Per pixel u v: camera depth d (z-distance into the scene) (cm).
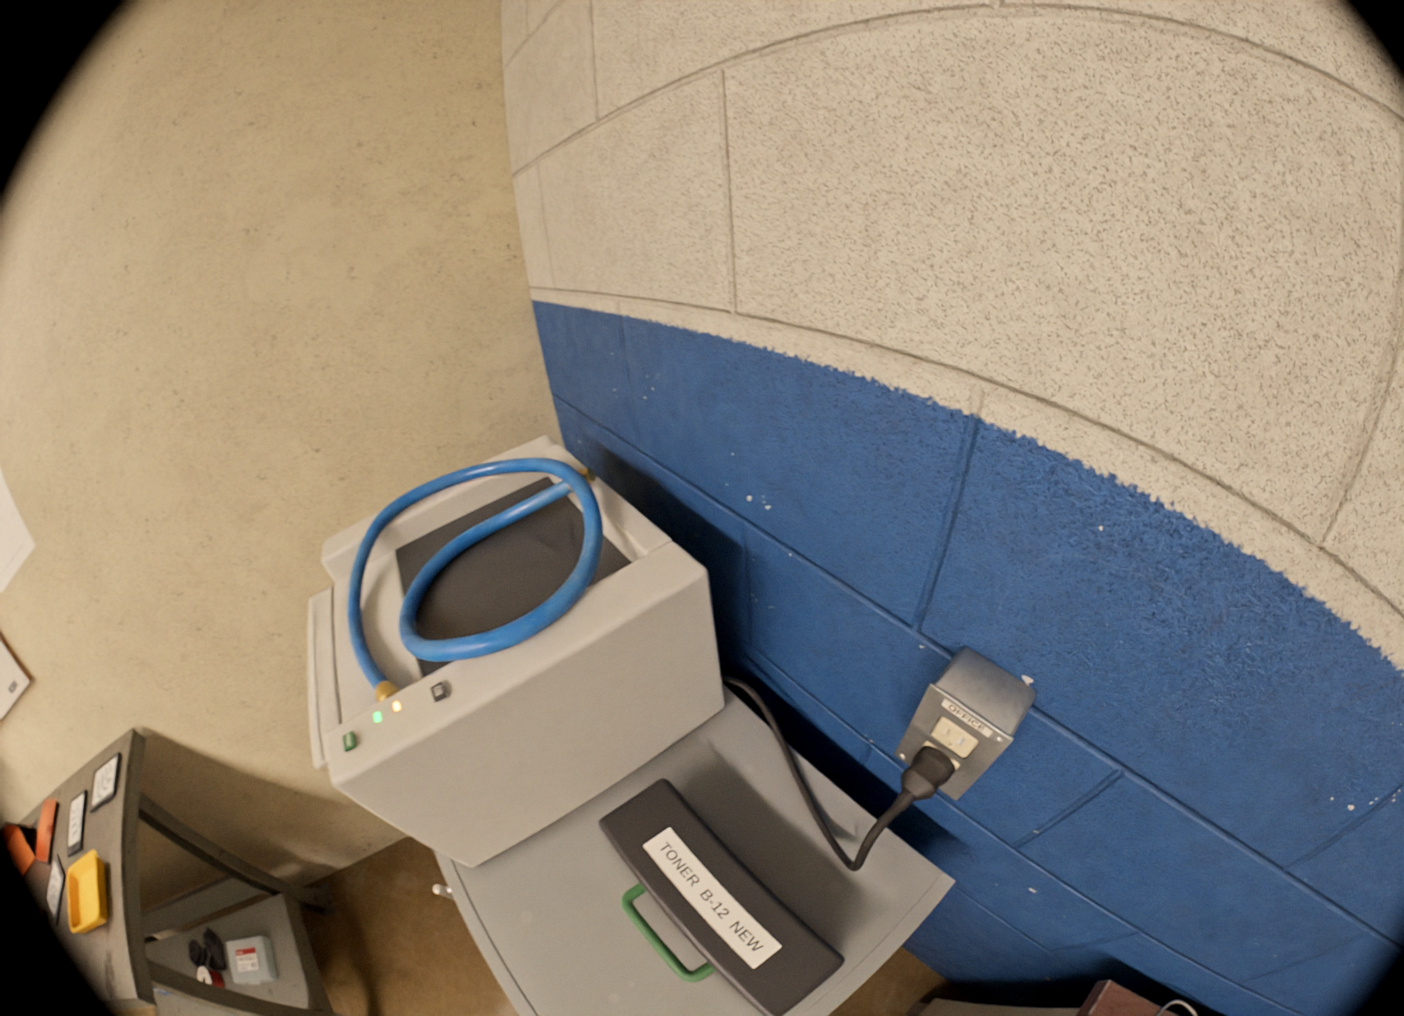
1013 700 25.9
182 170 17.1
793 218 26.0
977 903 42.1
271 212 33.1
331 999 41.4
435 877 85.8
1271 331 8.8
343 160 37.1
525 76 40.9
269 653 56.1
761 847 38.8
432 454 69.7
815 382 31.5
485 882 33.8
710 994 26.3
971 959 50.4
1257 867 10.9
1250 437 11.2
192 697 42.6
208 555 43.1
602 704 37.1
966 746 27.0
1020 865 33.2
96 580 23.0
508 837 36.2
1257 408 10.5
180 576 39.0
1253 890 10.6
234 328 36.5
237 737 51.8
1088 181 12.6
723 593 58.3
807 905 33.4
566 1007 24.0
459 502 52.3
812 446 34.7
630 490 68.3
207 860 34.9
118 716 25.8
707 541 55.4
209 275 29.6
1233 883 12.5
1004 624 26.9
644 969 28.2
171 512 35.8
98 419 19.9
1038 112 12.3
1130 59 7.4
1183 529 15.4
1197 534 14.8
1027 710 25.4
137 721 30.2
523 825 36.9
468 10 33.8
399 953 63.3
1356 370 5.5
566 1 27.9
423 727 25.9
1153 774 19.4
